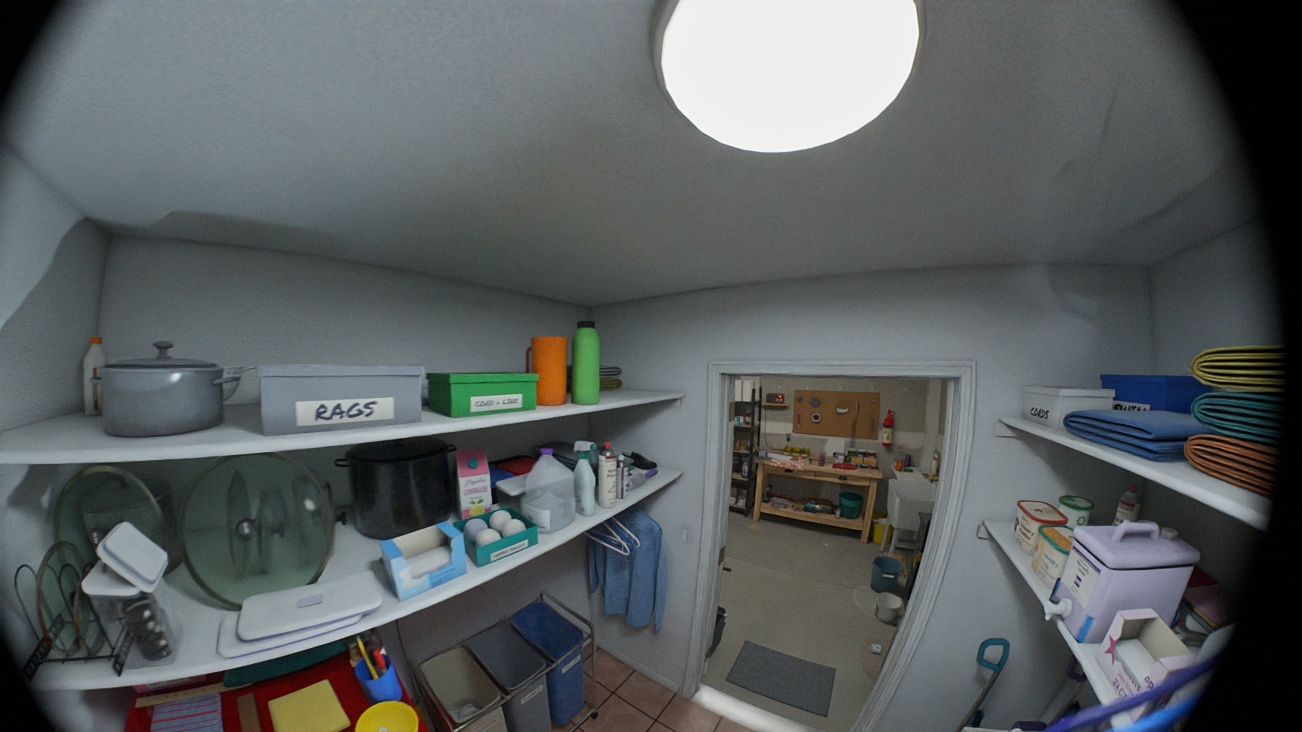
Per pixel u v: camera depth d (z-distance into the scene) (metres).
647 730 1.181
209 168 0.280
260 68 0.173
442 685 0.980
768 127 0.306
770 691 1.342
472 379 0.694
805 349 1.129
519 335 1.491
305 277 0.779
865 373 0.980
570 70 0.303
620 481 1.139
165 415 0.248
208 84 0.147
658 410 1.571
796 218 0.662
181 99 0.137
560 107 0.368
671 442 1.521
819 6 0.147
